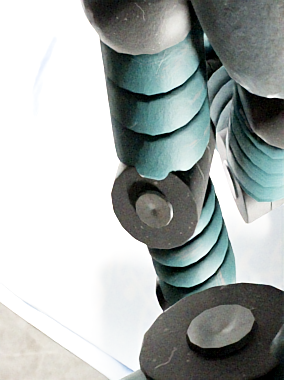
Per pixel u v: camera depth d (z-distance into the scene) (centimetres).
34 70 29.3
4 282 28.7
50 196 28.9
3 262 28.5
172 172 18.2
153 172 18.2
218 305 8.9
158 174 18.2
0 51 28.7
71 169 29.0
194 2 15.3
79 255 29.5
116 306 30.0
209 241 19.5
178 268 19.7
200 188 18.7
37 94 29.5
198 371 8.2
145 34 16.5
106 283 29.9
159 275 20.2
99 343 30.0
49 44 29.4
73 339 30.5
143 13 16.2
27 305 29.8
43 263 28.9
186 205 18.6
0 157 29.1
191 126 18.0
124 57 17.0
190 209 18.6
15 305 29.7
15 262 28.6
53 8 29.3
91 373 31.9
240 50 15.0
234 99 17.3
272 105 15.8
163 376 8.2
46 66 29.5
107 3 16.3
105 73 17.7
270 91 15.5
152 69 17.0
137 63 17.0
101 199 29.6
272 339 8.3
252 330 8.4
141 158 18.1
